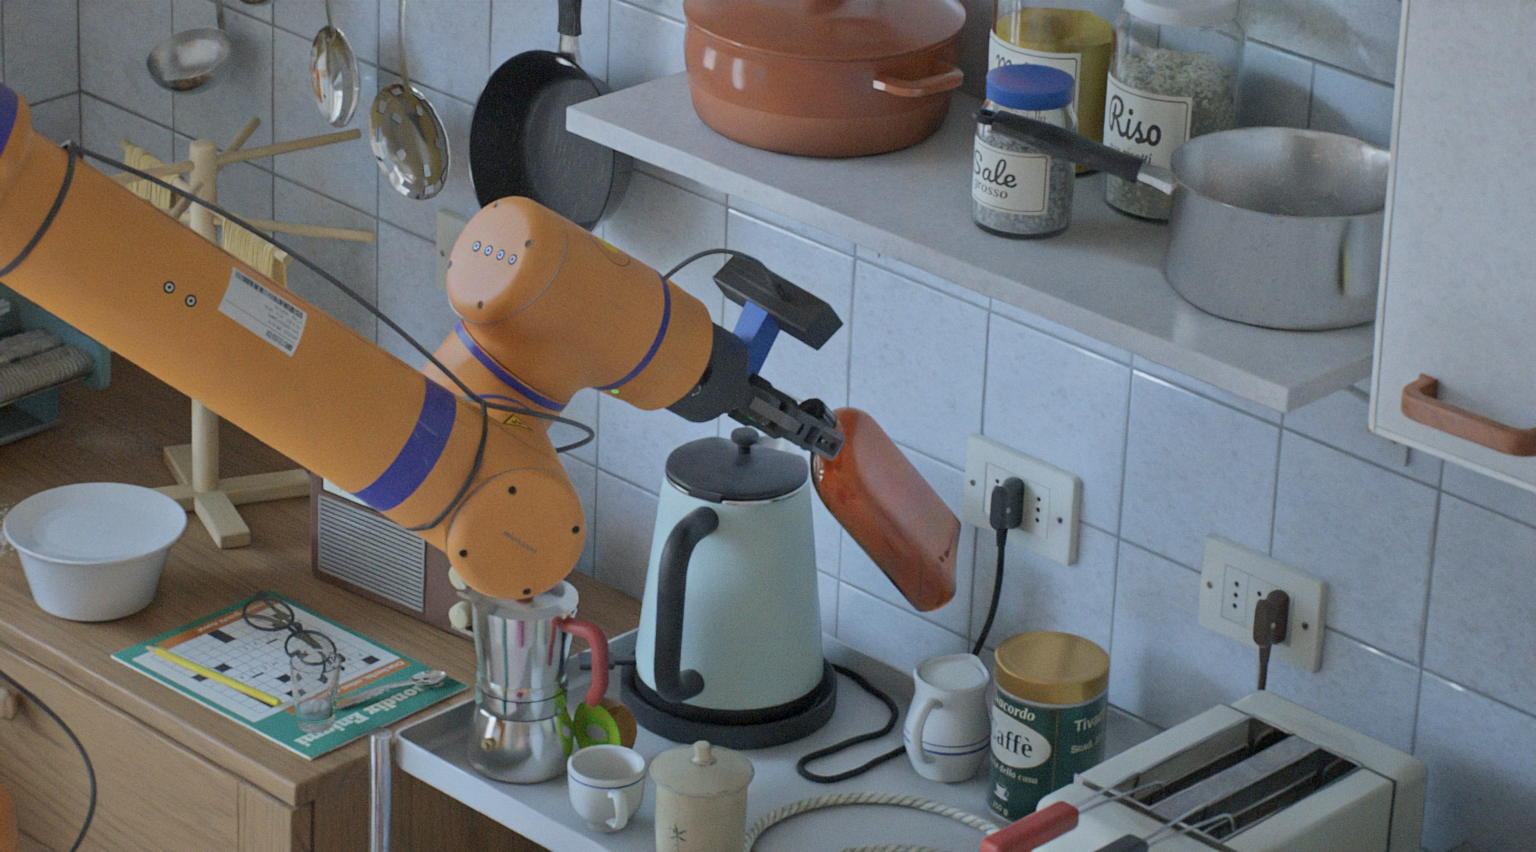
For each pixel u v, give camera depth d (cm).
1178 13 333.2
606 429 406.9
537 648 360.8
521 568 316.1
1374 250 320.3
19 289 303.0
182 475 424.5
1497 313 290.9
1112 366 360.9
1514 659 338.8
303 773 375.6
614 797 354.3
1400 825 336.8
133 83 445.0
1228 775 334.3
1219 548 356.1
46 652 395.3
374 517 401.3
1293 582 351.4
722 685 370.5
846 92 346.1
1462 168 290.1
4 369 423.0
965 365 372.4
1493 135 287.7
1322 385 315.1
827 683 379.1
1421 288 294.9
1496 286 290.5
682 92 362.4
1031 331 366.3
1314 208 335.4
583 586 409.3
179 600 404.0
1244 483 353.8
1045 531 369.4
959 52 353.9
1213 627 358.6
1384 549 345.3
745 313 342.6
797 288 340.5
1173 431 357.8
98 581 396.2
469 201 412.7
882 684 382.0
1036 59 343.2
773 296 341.3
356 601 405.0
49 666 395.5
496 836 394.4
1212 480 356.2
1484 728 342.6
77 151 304.5
